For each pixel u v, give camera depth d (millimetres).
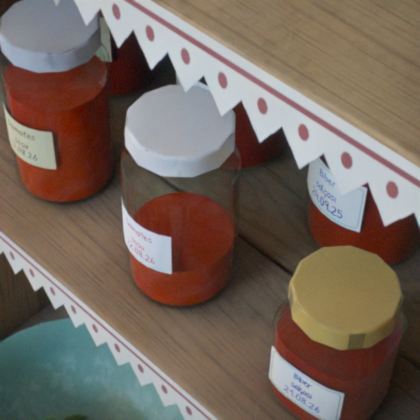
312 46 423
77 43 659
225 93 440
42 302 1117
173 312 683
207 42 430
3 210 743
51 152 705
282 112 418
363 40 427
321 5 443
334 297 570
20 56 657
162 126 606
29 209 745
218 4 441
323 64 415
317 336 564
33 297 1099
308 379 586
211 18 434
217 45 426
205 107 619
